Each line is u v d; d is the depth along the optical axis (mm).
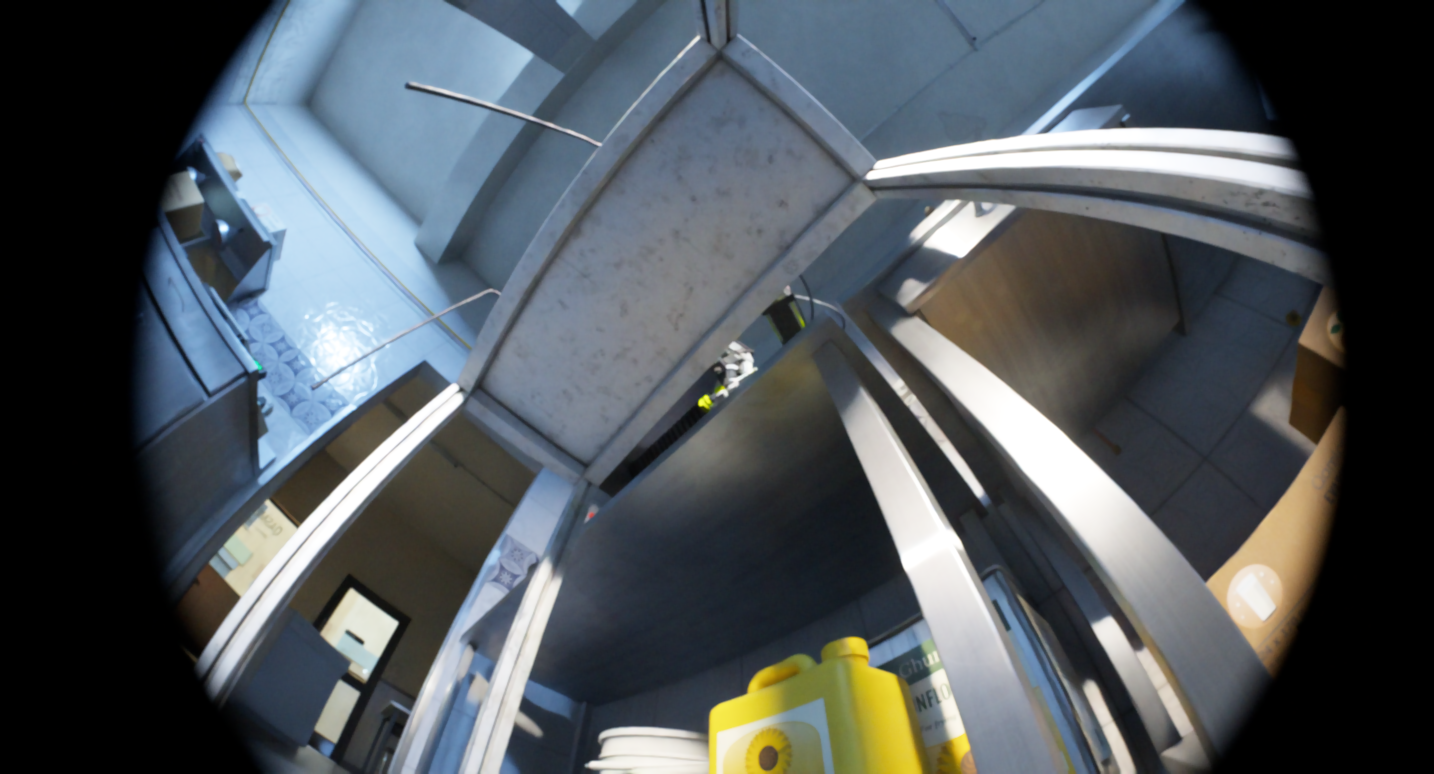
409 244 2364
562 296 642
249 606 190
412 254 2339
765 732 285
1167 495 515
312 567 299
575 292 640
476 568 4647
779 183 567
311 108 1904
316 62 1590
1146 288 454
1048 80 2096
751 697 330
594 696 1281
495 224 2702
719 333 639
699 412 2269
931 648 417
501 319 618
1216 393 499
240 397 629
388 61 1894
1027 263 452
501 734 328
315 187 1724
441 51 1960
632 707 1290
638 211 583
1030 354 514
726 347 650
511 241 2775
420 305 2161
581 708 1289
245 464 752
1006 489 751
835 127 493
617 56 2172
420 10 1721
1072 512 187
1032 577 676
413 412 3484
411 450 515
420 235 2398
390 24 1715
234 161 942
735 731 308
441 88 2120
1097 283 458
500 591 1511
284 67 1294
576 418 753
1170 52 311
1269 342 396
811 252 581
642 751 473
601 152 505
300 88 1638
